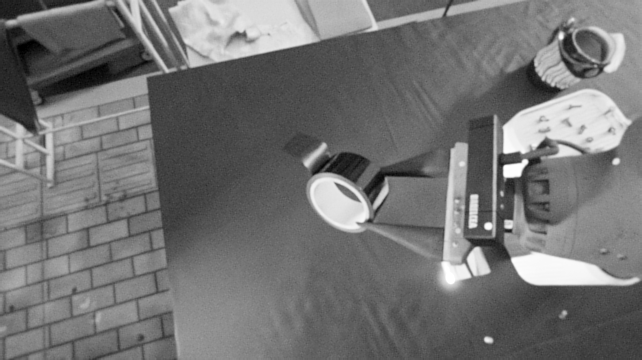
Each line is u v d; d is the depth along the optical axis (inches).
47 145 67.70
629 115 32.52
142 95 72.97
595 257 10.78
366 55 34.36
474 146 11.88
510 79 33.70
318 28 50.90
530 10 36.86
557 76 30.53
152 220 63.74
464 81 33.51
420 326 25.83
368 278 26.99
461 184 13.64
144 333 57.10
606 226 10.13
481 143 11.73
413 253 27.71
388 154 30.67
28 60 69.70
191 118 31.59
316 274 27.03
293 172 29.93
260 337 25.39
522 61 34.49
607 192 10.14
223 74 33.30
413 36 35.31
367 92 32.86
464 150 14.27
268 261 27.31
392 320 25.95
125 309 58.36
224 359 24.83
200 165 30.01
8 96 41.15
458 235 12.80
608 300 26.67
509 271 27.33
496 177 10.94
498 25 36.05
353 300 26.40
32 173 60.69
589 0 37.52
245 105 32.15
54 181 65.97
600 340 25.67
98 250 61.69
